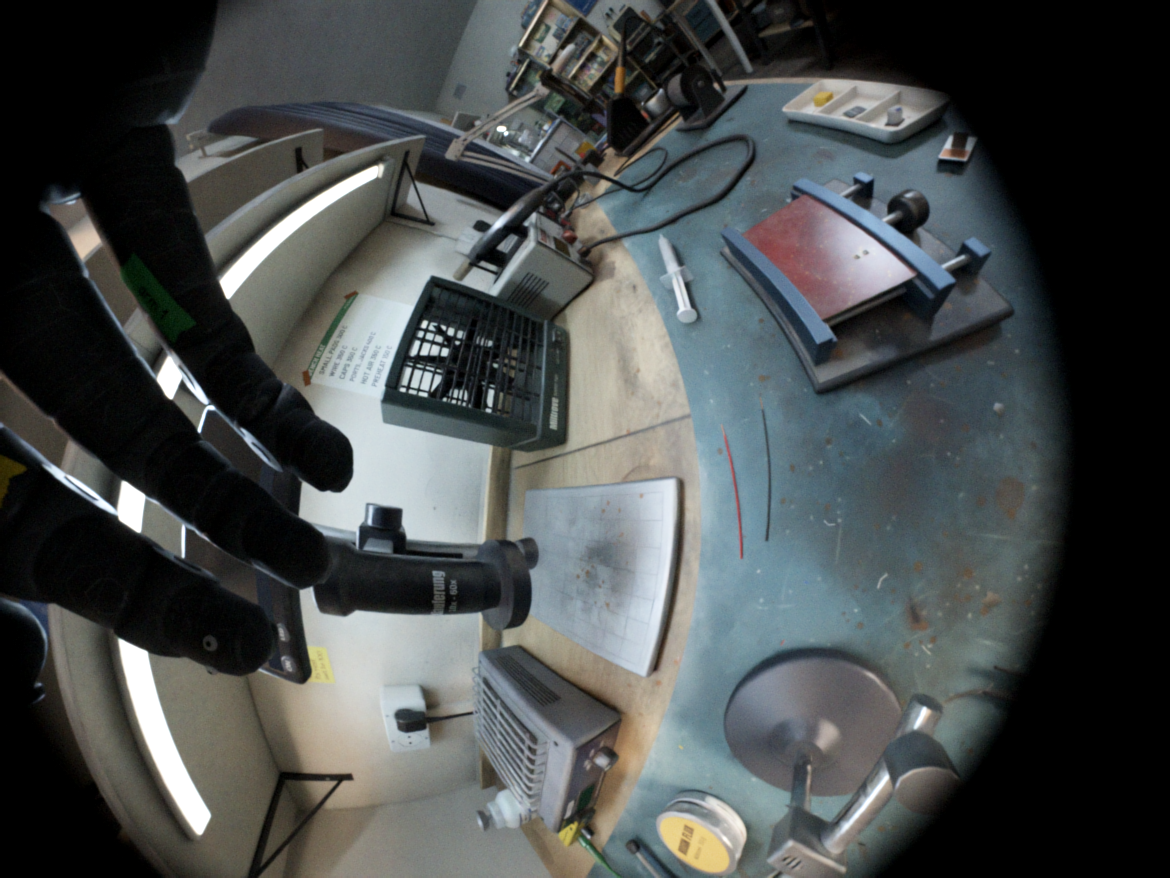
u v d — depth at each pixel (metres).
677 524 0.130
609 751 0.075
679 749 0.053
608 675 0.138
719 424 0.119
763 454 0.089
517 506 0.340
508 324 0.270
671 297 0.155
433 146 0.354
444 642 0.287
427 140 0.344
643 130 0.125
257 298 0.131
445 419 0.209
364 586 0.090
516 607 0.115
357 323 0.313
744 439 0.102
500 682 0.169
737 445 0.106
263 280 0.126
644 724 0.086
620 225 0.213
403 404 0.183
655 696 0.095
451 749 0.204
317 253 0.205
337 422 0.282
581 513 0.211
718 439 0.119
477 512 0.371
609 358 0.227
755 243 0.059
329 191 0.125
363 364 0.314
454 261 0.450
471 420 0.213
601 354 0.238
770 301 0.072
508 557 0.131
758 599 0.070
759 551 0.080
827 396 0.052
